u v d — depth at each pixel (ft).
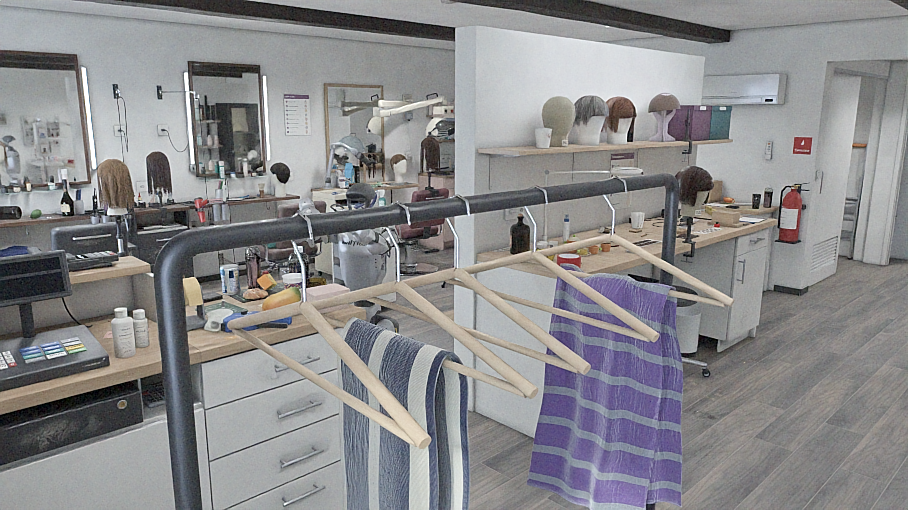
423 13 16.902
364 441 2.788
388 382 2.582
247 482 7.221
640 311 3.549
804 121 18.813
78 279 6.983
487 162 11.100
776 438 10.923
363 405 2.076
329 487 8.043
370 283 9.451
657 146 13.186
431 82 26.008
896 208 23.242
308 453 7.741
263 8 15.376
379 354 2.642
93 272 7.084
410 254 22.286
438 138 24.833
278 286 9.001
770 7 15.629
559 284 3.860
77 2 15.511
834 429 11.248
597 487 3.780
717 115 15.022
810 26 18.357
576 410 3.925
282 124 21.761
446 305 18.358
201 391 6.749
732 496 9.256
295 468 7.643
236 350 6.866
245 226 2.076
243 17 15.398
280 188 21.180
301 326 7.384
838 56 17.963
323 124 22.855
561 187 3.211
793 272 19.617
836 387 12.985
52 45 16.886
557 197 3.176
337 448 8.037
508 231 11.759
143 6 13.937
